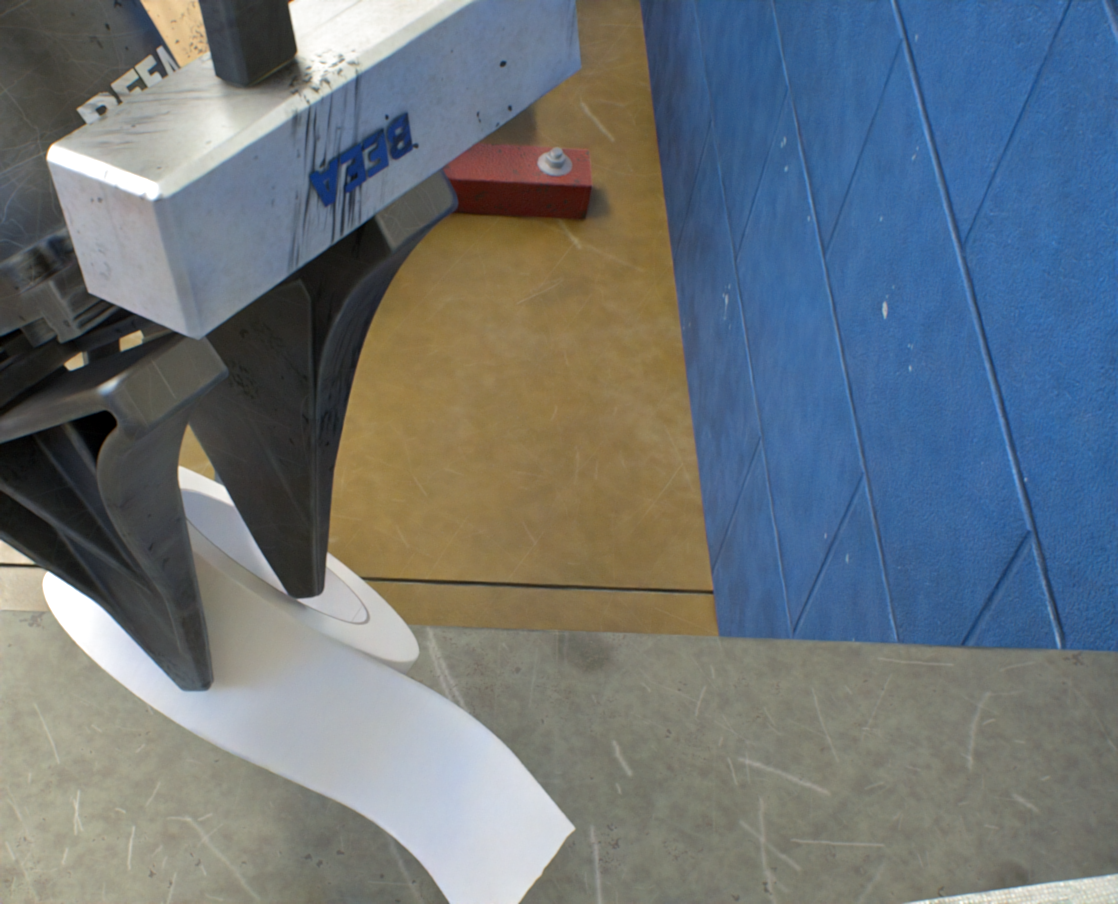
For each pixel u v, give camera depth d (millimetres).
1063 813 532
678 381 1794
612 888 505
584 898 503
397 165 266
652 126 2023
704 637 560
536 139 1994
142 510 331
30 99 304
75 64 306
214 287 246
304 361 354
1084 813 532
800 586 1352
